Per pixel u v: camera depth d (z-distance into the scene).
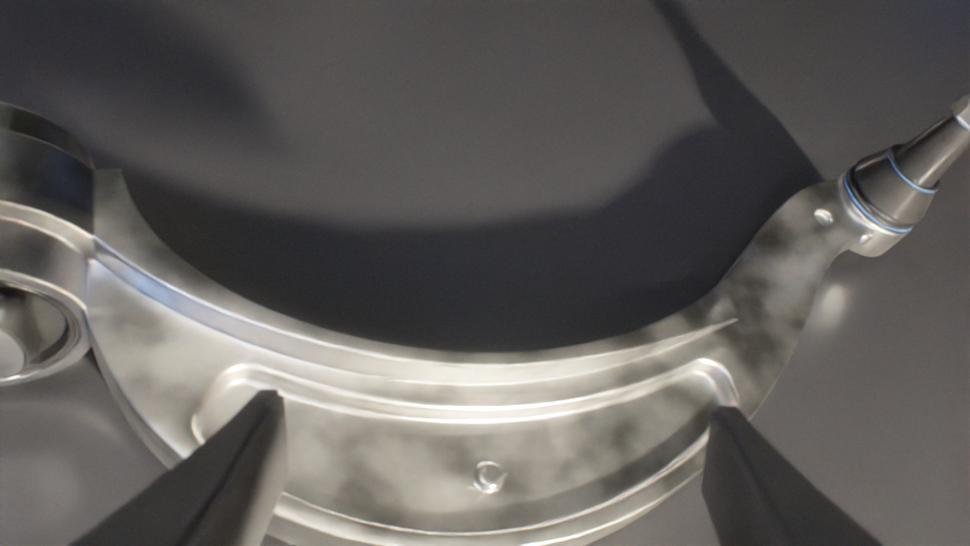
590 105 0.407
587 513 0.224
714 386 0.267
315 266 0.300
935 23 0.553
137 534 0.107
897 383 0.308
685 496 0.258
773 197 0.378
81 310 0.217
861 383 0.305
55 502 0.223
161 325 0.220
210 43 0.390
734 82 0.447
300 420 0.223
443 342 0.285
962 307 0.346
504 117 0.387
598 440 0.245
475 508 0.223
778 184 0.386
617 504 0.228
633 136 0.394
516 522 0.224
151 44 0.382
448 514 0.220
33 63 0.357
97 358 0.222
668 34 0.474
